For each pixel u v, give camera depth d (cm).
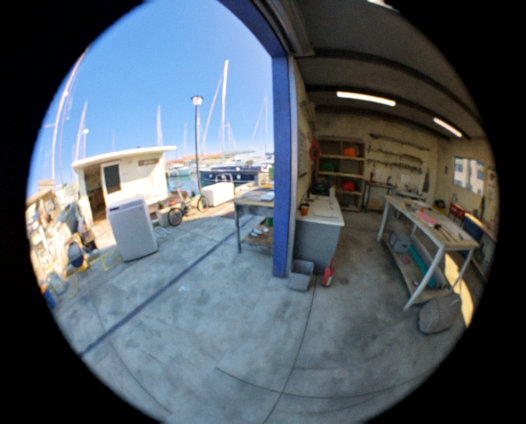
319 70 154.8
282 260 163.4
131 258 170.6
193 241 251.8
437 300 46.4
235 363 69.8
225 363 68.6
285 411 24.8
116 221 147.6
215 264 195.1
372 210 388.6
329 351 73.8
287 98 108.7
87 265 114.3
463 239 40.2
